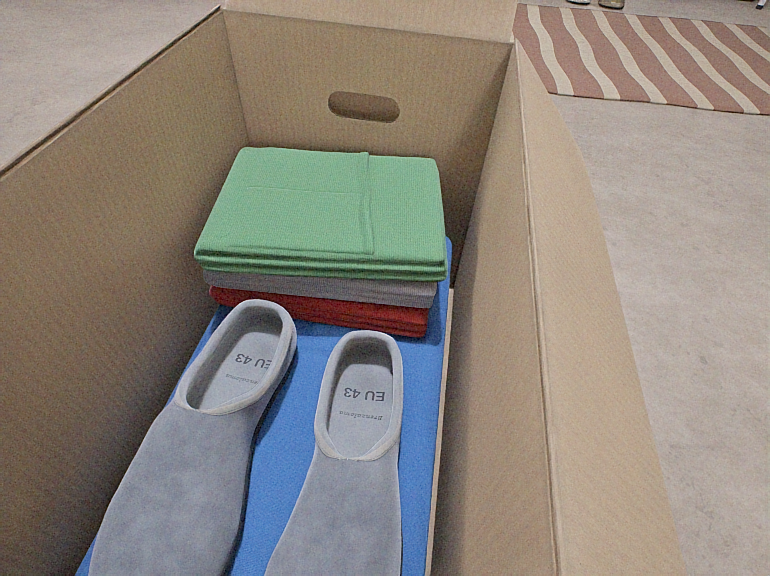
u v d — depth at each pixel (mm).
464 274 597
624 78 1348
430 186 519
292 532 326
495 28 467
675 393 635
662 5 1910
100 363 385
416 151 583
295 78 537
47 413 335
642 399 315
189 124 465
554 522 158
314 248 439
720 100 1276
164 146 428
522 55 449
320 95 548
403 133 567
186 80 447
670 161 1058
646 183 990
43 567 356
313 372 479
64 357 344
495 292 340
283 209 474
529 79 429
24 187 288
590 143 1094
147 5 1575
